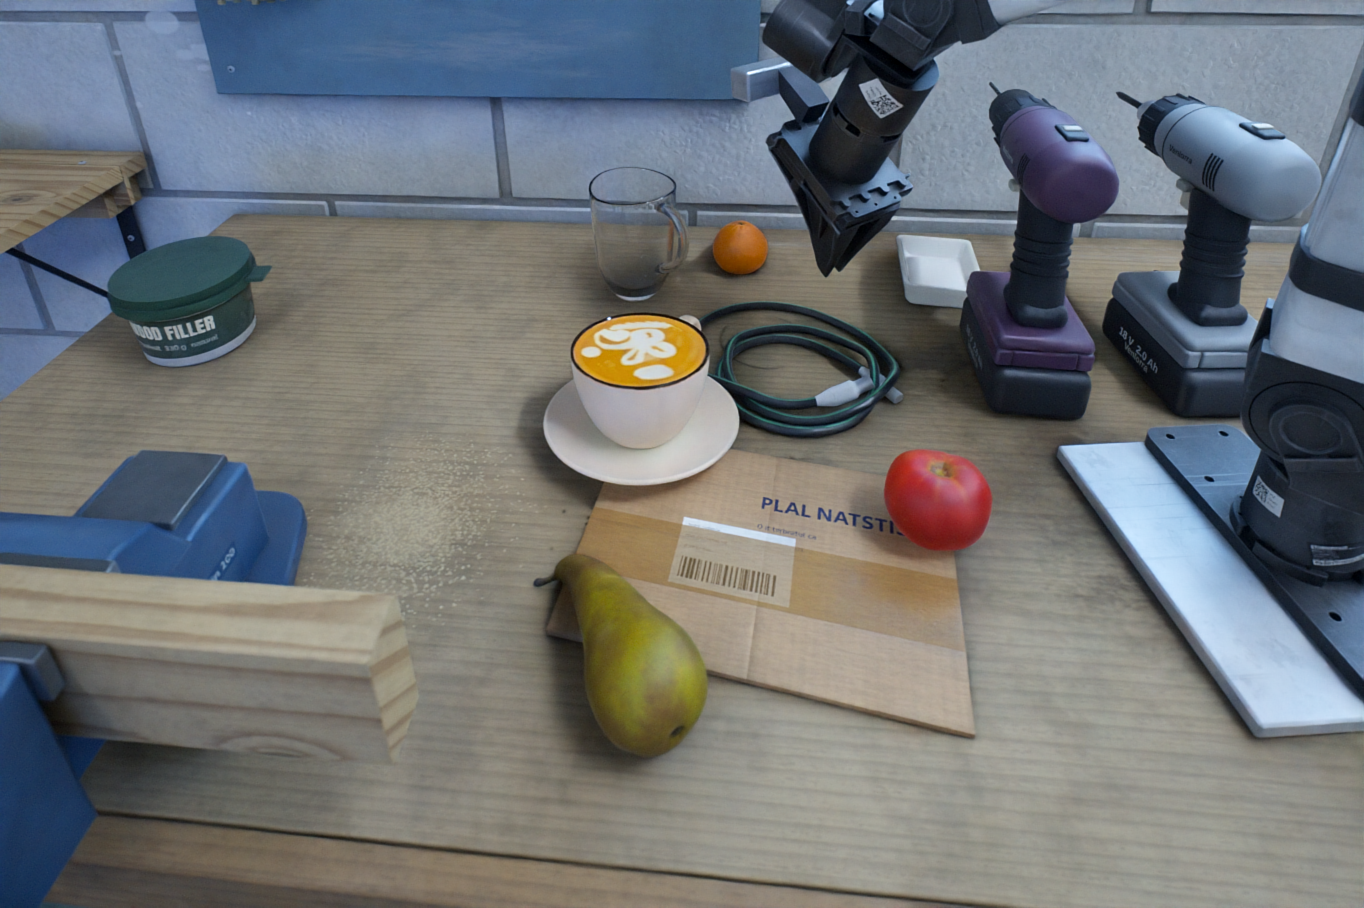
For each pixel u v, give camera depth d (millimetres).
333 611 331
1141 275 676
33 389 672
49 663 326
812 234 656
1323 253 409
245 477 476
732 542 510
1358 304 401
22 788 320
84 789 390
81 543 373
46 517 394
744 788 385
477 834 370
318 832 372
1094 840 363
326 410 641
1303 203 545
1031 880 350
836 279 807
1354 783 382
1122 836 364
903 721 411
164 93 922
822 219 618
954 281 788
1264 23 778
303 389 665
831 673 431
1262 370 436
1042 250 600
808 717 415
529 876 355
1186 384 599
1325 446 424
